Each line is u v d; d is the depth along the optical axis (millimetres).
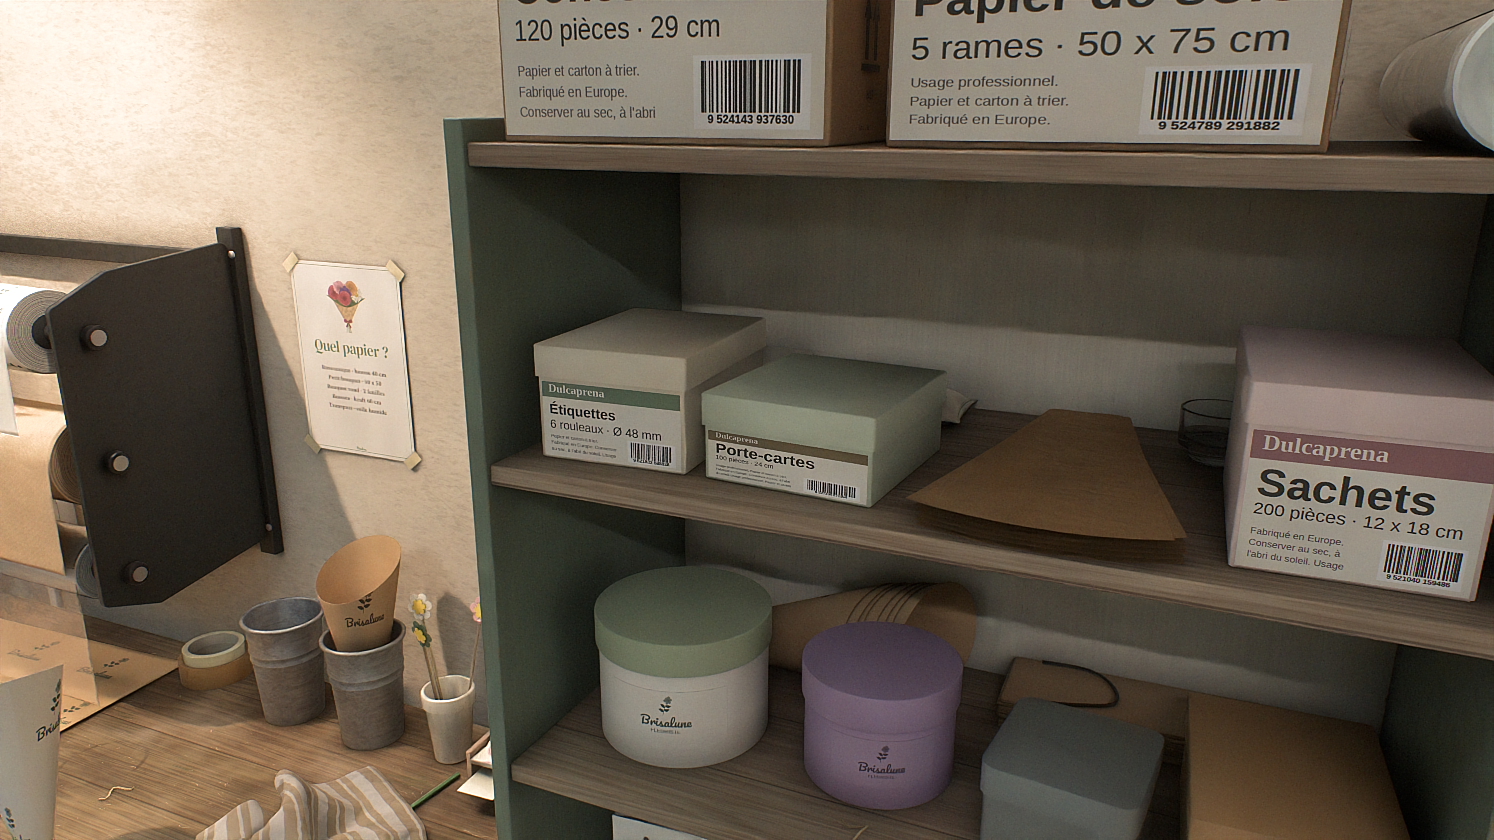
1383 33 977
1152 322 1078
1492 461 689
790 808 1008
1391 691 1062
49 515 1483
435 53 1408
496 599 1021
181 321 1575
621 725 1080
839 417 867
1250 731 959
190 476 1621
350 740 1579
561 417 989
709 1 818
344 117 1499
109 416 1491
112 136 1701
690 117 848
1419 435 698
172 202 1685
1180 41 698
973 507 823
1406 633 697
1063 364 1125
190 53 1587
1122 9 709
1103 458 940
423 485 1621
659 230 1225
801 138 818
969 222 1128
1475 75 605
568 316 1075
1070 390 1130
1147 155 687
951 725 1021
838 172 774
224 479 1677
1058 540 793
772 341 1260
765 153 794
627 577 1174
